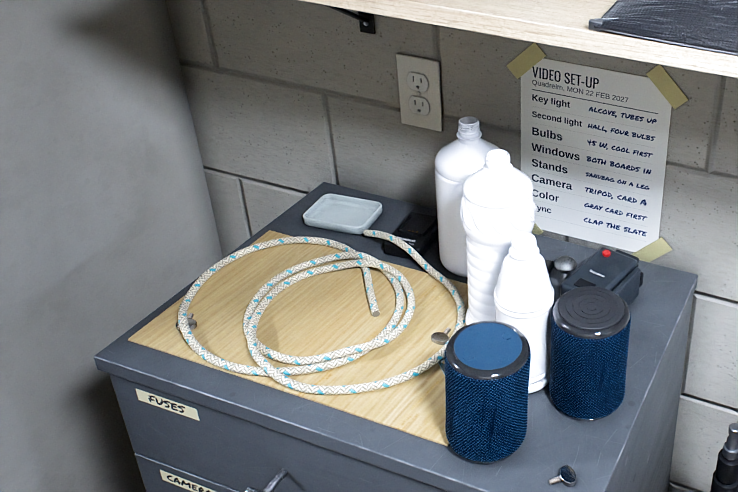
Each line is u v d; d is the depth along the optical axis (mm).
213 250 1548
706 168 1117
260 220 1490
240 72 1341
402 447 898
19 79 1132
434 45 1183
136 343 1024
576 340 878
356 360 1006
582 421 938
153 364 994
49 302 1248
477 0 776
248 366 979
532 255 897
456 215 1097
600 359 890
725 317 1220
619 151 1152
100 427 1391
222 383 971
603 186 1189
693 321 1245
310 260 1159
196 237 1500
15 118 1138
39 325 1241
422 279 1146
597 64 1104
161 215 1412
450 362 829
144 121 1338
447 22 764
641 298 1131
